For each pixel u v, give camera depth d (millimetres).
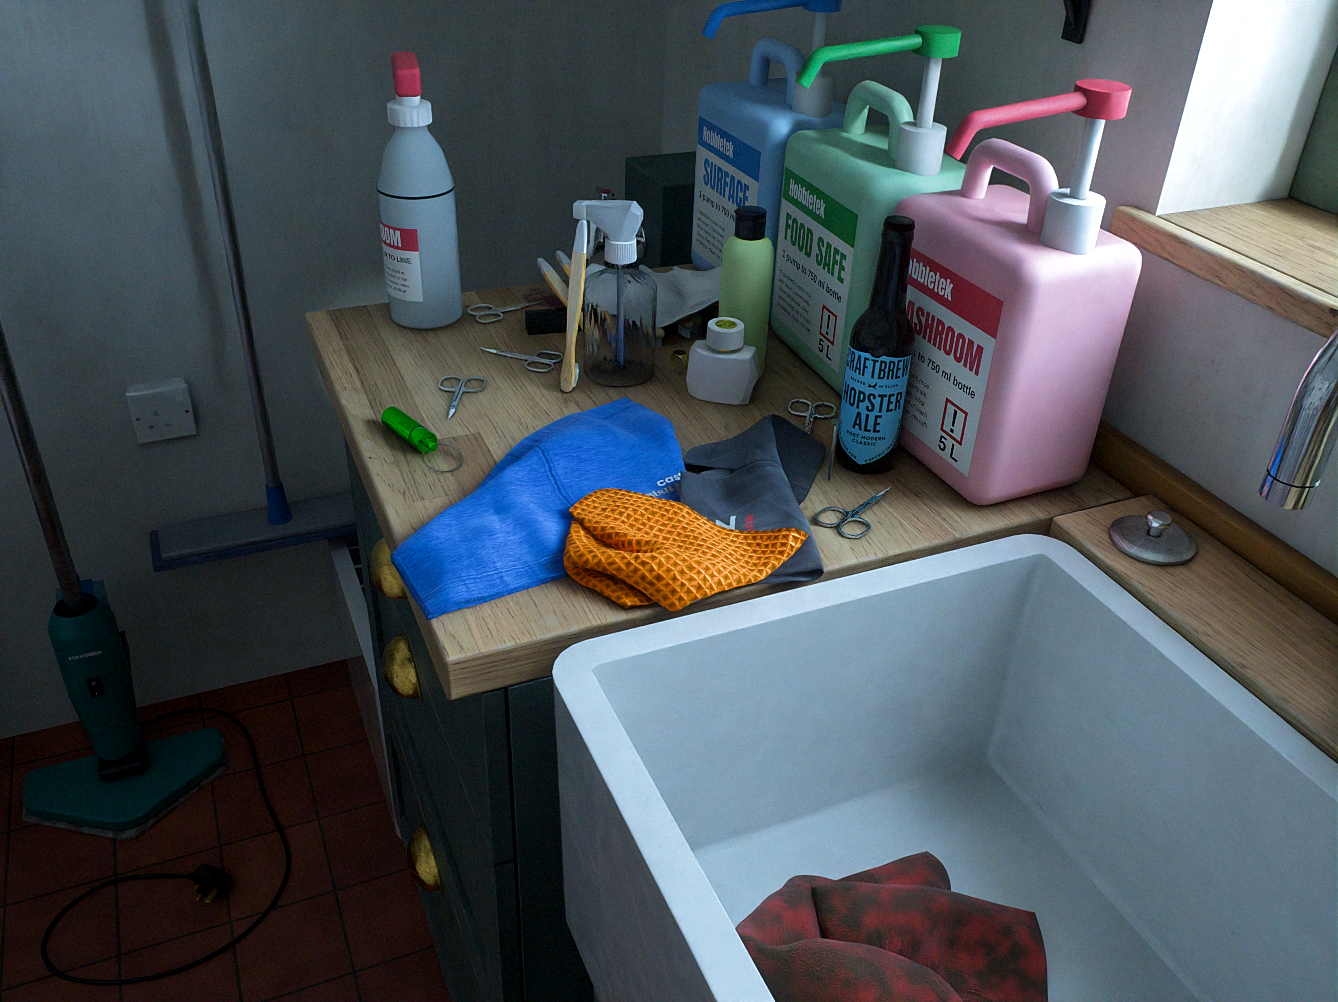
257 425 1800
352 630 1827
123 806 1826
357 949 1663
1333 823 735
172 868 1770
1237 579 909
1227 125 961
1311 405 524
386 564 1107
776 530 915
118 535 1878
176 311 1732
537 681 855
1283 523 920
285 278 1772
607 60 1798
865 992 797
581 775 778
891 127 1077
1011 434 954
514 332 1265
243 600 2033
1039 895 941
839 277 1108
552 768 909
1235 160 985
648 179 1621
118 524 1868
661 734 876
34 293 1641
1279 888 785
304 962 1643
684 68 1771
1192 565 923
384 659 1198
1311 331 865
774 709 914
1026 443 968
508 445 1061
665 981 684
